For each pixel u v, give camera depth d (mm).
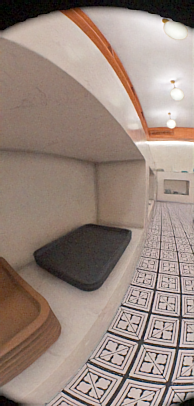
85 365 176
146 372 127
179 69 634
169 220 1592
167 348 197
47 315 136
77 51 65
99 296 285
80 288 293
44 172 462
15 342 73
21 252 392
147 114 2324
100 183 833
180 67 585
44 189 476
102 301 268
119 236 584
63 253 445
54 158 497
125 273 406
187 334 222
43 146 345
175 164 3410
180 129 2637
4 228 330
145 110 2147
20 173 365
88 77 104
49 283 327
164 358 161
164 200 3265
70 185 621
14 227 366
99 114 187
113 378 124
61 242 534
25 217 407
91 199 822
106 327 309
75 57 69
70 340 154
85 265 374
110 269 373
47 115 167
